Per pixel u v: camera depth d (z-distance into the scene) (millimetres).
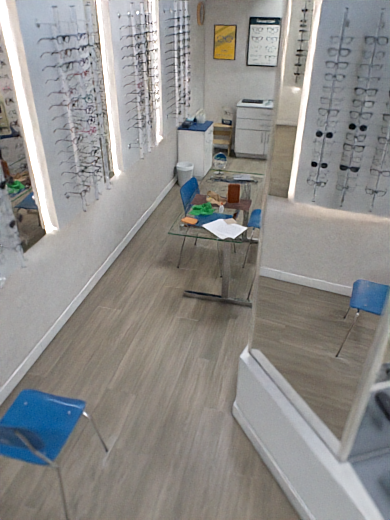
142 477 2417
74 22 2674
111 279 4082
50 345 3314
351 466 1926
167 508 2272
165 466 2474
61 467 2464
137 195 4793
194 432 2667
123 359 3193
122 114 3885
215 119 7327
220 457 2524
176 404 2847
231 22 6484
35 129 2728
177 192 5876
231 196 3786
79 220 3560
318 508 2075
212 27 6585
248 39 6532
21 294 2908
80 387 2964
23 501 2298
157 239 4751
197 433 2661
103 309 3695
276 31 6390
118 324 3530
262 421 2428
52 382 3000
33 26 2500
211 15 6501
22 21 2401
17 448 2079
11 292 2797
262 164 6865
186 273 4179
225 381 3019
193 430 2679
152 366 3135
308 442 2025
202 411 2801
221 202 3620
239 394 2643
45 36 2624
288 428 2163
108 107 3787
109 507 2275
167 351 3268
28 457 2037
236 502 2302
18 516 2232
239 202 3844
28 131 2734
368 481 1867
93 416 2762
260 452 2520
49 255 3184
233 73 6862
